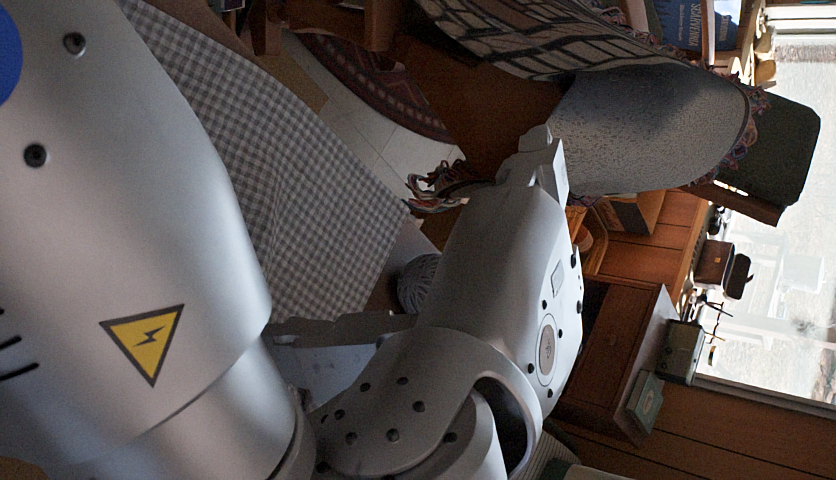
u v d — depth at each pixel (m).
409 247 0.624
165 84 0.107
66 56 0.087
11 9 0.080
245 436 0.121
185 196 0.106
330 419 0.161
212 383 0.110
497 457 0.155
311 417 0.171
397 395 0.158
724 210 2.117
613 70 0.664
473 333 0.188
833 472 1.484
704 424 1.775
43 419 0.093
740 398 1.755
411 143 1.747
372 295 0.594
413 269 0.579
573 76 0.607
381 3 0.859
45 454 0.097
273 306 0.507
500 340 0.187
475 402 0.161
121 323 0.096
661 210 2.297
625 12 1.315
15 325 0.086
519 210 0.218
